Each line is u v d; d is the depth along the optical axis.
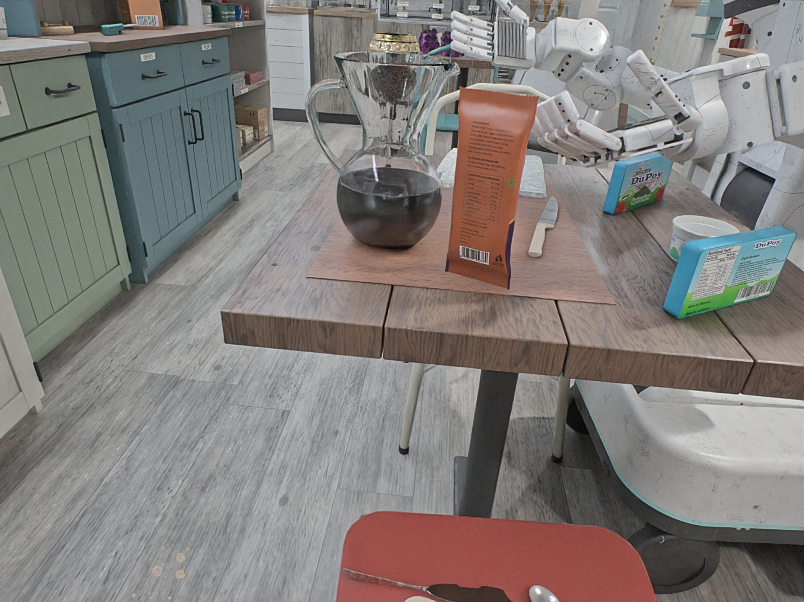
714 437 0.936
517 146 0.494
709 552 1.005
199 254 2.357
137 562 1.085
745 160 0.929
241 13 3.198
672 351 0.491
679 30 4.990
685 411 0.993
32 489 1.228
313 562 1.104
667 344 0.501
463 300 0.556
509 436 1.455
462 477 1.275
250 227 2.656
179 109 2.209
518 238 0.708
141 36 1.911
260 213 2.830
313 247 0.654
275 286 0.563
